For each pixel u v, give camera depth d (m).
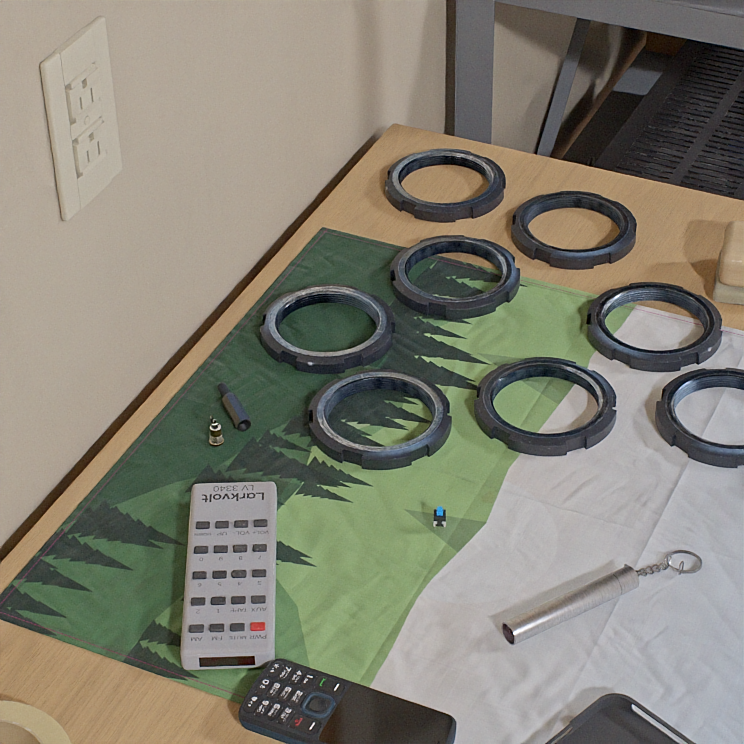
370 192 1.539
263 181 1.462
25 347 1.196
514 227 1.475
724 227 1.489
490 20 1.694
